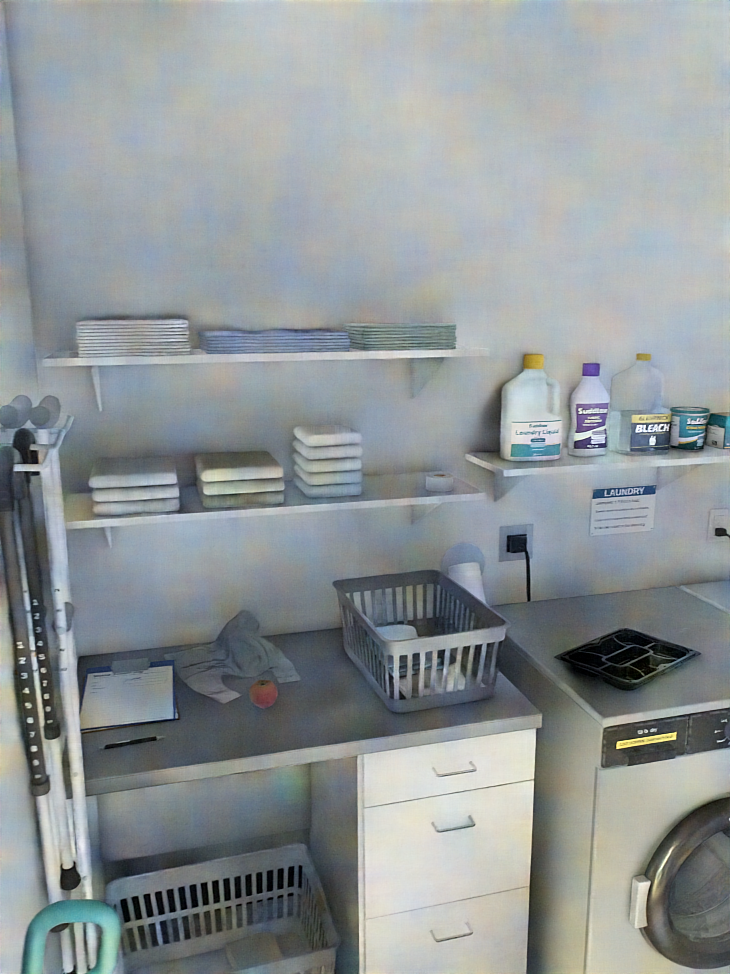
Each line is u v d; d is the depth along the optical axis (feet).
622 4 7.701
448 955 6.816
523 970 7.062
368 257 7.561
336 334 6.628
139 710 6.494
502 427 7.786
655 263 8.341
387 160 7.426
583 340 8.306
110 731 6.244
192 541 7.672
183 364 7.322
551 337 8.206
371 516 8.093
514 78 7.576
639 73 7.883
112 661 7.483
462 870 6.676
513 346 8.119
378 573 8.238
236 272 7.280
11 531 3.589
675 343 8.591
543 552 8.689
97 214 6.888
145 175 6.924
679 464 7.819
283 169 7.206
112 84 6.718
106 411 7.232
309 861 7.845
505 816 6.679
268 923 8.091
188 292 7.208
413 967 6.747
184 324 6.299
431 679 6.463
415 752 6.331
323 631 8.138
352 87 7.217
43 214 6.781
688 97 8.066
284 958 6.678
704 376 8.766
